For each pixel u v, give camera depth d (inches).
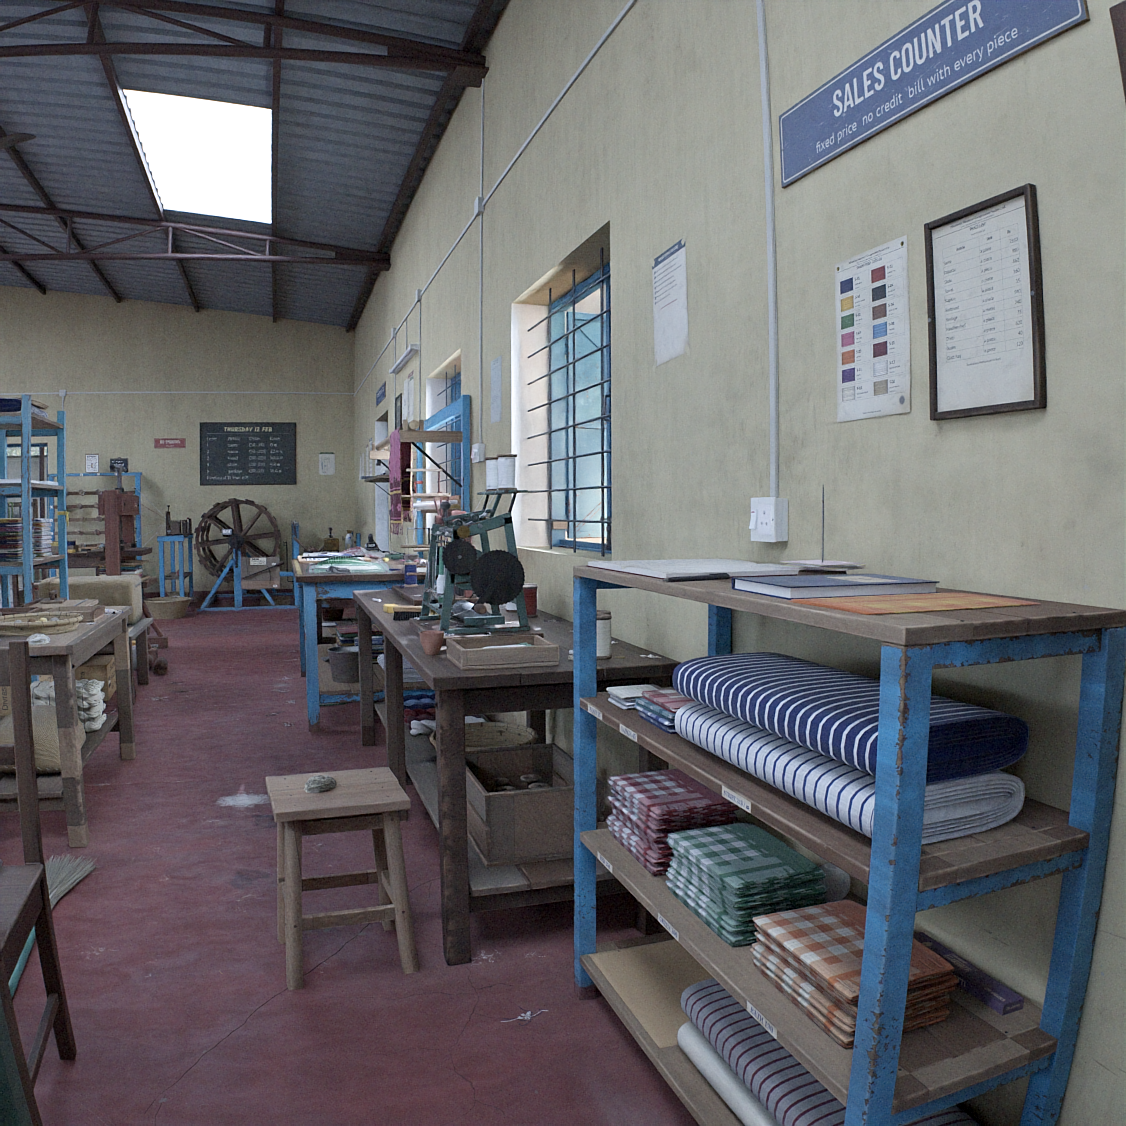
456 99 194.65
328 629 264.21
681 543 88.73
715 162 78.95
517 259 145.73
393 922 90.02
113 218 280.73
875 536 59.32
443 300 210.80
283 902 85.42
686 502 87.42
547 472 153.41
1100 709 39.47
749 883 53.81
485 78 167.55
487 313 166.89
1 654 61.01
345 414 457.75
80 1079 59.34
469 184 181.85
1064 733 43.66
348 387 457.40
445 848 81.89
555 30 123.74
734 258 76.54
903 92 52.99
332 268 346.12
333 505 458.49
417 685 181.18
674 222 87.89
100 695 142.39
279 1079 62.68
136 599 211.36
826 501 64.79
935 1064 39.69
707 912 57.02
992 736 40.82
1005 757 41.32
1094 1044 39.92
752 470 75.03
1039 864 39.06
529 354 151.28
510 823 88.68
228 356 437.54
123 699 149.30
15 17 155.16
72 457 416.25
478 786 90.53
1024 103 43.71
